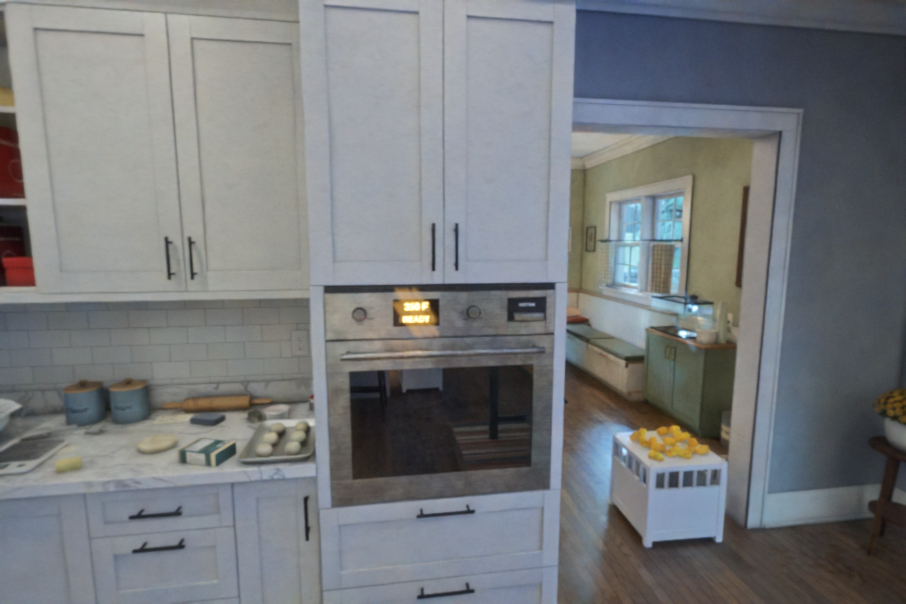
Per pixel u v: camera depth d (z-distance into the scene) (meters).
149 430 1.766
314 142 1.377
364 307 1.462
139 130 1.567
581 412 4.304
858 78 2.322
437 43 1.394
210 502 1.496
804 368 2.494
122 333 1.949
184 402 1.933
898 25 2.297
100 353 1.946
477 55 1.423
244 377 2.048
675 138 4.545
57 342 1.916
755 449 2.488
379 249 1.454
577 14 2.072
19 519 1.415
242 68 1.590
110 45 1.523
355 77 1.379
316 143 1.378
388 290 1.471
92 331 1.931
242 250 1.666
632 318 5.274
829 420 2.562
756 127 2.254
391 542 1.587
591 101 2.110
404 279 1.470
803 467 2.576
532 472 1.624
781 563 2.280
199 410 1.946
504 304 1.530
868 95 2.342
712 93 2.216
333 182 1.408
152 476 1.422
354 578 1.575
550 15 1.433
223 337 2.013
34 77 1.495
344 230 1.431
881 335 2.542
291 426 1.798
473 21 1.409
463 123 1.435
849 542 2.440
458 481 1.587
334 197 1.414
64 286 1.587
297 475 1.489
